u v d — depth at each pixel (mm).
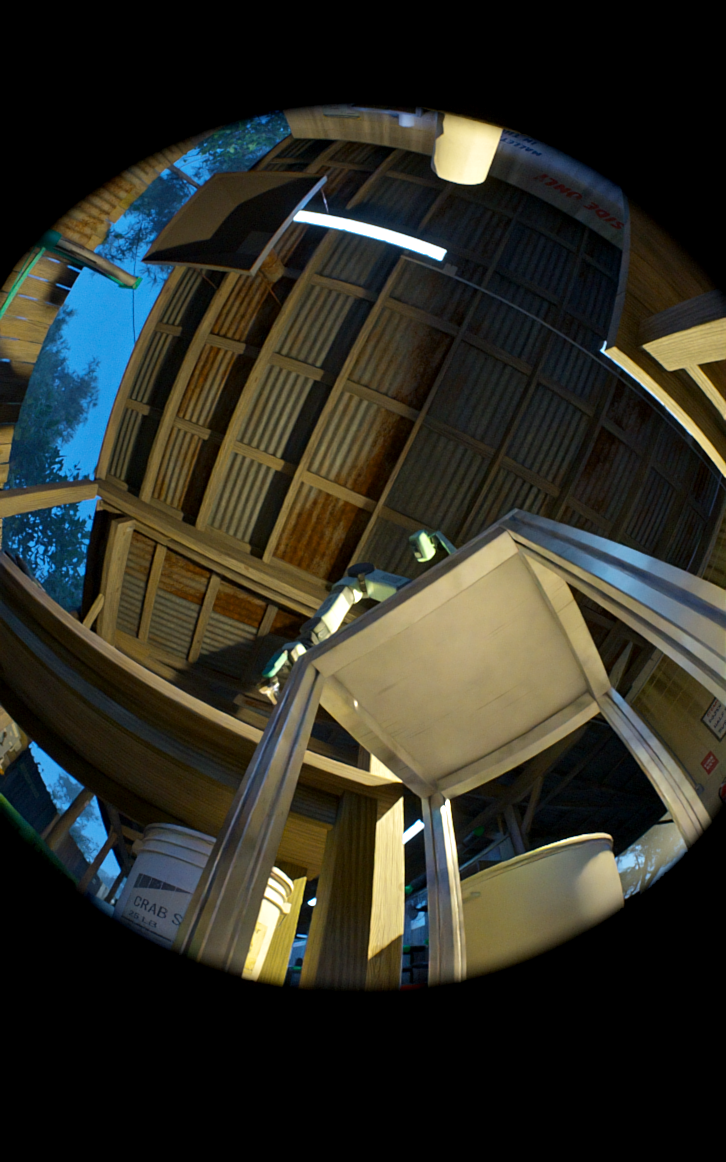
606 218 1359
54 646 531
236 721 587
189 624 3221
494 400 2485
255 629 3308
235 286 2364
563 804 3101
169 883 299
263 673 746
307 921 4264
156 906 237
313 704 451
